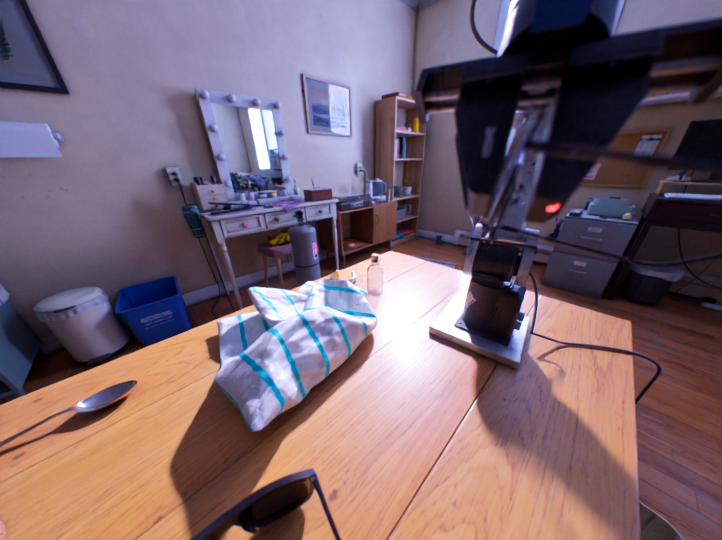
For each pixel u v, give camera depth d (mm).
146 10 1294
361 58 2303
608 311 1711
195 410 303
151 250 1635
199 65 1514
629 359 365
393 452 255
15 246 1233
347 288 439
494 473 235
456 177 2887
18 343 1188
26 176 1191
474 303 398
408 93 2891
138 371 363
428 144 3001
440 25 2481
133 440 270
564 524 201
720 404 1046
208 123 1572
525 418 285
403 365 364
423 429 276
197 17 1440
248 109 1713
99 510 215
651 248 1938
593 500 214
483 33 2253
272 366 268
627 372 343
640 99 105
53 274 1355
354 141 2551
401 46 2595
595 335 417
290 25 1798
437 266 708
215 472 241
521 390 320
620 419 281
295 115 2034
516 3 141
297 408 303
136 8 1268
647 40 104
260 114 1777
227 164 1729
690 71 107
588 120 111
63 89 1176
